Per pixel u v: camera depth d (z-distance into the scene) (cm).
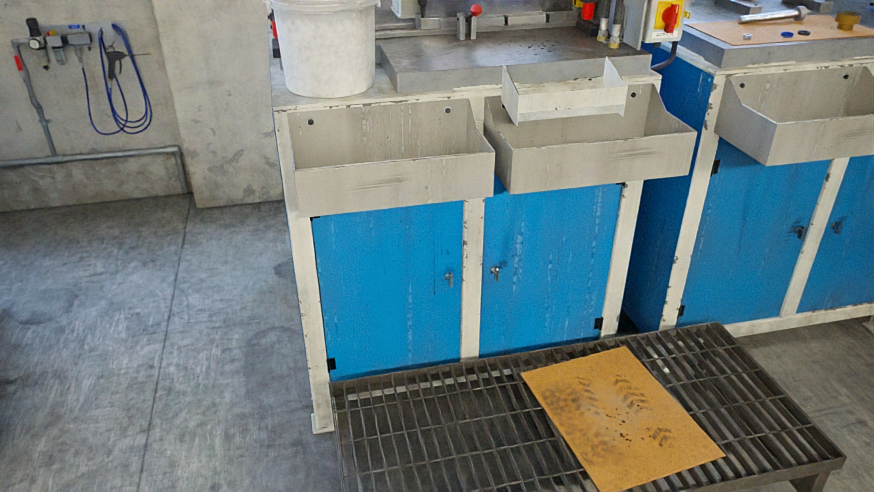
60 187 319.9
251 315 249.7
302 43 146.0
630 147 148.0
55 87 296.7
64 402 211.9
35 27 276.4
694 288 207.2
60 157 309.0
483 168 142.4
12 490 183.5
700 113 176.7
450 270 182.7
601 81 161.8
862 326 242.6
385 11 205.0
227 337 238.9
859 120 158.4
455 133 160.8
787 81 174.2
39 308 254.0
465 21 179.2
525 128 164.3
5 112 297.4
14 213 318.0
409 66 156.5
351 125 153.9
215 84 292.8
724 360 192.2
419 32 179.8
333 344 186.9
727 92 169.8
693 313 212.7
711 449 162.4
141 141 317.3
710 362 207.5
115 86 302.0
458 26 176.1
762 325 221.9
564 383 182.1
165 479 186.4
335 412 173.9
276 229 304.0
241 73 292.9
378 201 140.9
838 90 179.4
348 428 187.4
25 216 315.4
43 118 299.1
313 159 156.1
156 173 326.9
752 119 161.8
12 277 271.9
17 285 267.1
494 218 177.2
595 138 170.2
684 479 155.9
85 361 228.3
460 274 184.2
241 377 221.2
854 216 206.5
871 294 227.4
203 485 184.6
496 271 183.2
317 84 150.6
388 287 181.1
